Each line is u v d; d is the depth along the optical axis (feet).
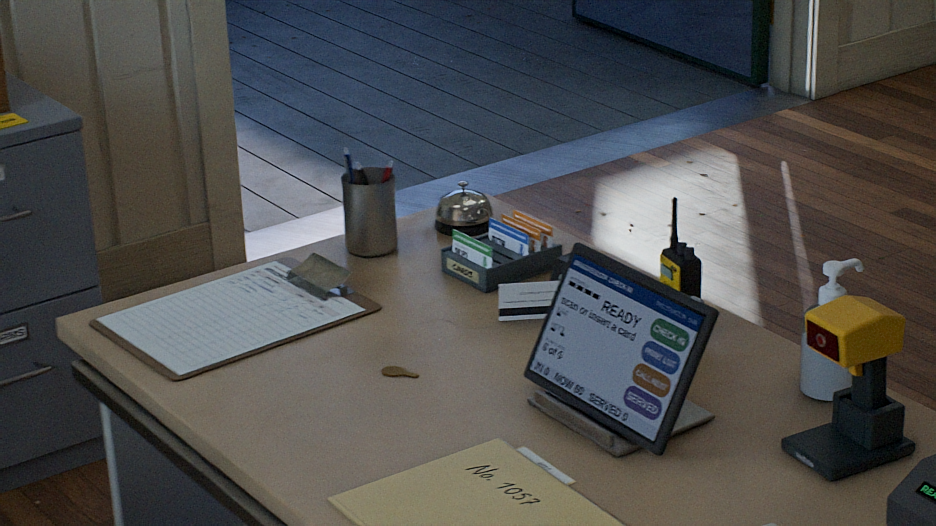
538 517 6.620
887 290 14.069
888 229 15.109
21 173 11.182
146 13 13.717
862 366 6.850
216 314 8.223
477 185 16.239
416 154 17.025
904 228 15.117
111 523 11.435
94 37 13.579
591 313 7.306
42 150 11.214
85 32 13.537
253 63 19.632
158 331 8.087
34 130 11.144
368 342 7.959
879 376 6.847
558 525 6.568
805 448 6.917
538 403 7.342
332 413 7.397
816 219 15.346
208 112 14.204
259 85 18.967
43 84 13.426
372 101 18.400
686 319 6.937
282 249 15.118
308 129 17.729
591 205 15.783
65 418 11.880
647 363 7.035
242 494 7.078
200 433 7.290
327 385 7.615
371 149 17.182
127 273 14.250
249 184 16.490
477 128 17.596
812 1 17.631
